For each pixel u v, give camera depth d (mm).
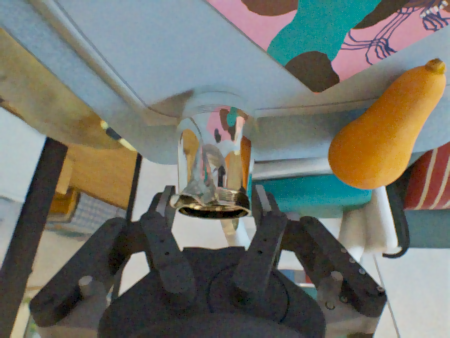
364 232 338
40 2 148
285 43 170
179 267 100
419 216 1185
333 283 108
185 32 164
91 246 121
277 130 273
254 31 162
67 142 2121
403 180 1244
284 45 171
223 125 190
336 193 330
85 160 2547
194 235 1572
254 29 161
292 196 344
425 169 1065
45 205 2022
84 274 105
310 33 162
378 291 99
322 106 231
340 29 159
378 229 309
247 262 103
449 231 1145
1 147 1702
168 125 269
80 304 101
